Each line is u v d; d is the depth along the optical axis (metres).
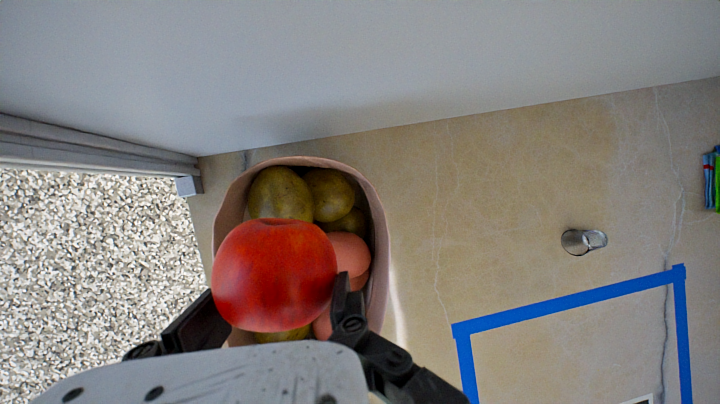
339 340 0.099
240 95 0.206
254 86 0.195
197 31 0.124
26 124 0.179
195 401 0.064
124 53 0.130
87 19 0.105
